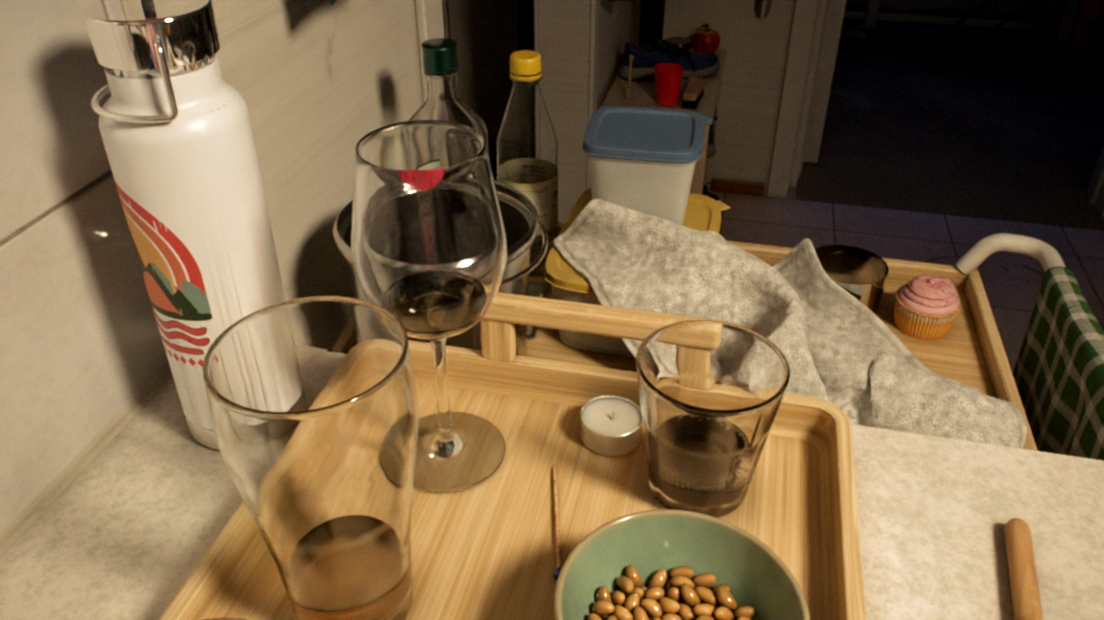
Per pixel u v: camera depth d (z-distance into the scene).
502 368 0.578
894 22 4.473
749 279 0.788
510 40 2.769
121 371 0.564
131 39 0.411
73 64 0.492
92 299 0.530
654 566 0.431
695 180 2.249
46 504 0.508
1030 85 3.731
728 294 0.792
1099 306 2.319
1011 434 0.708
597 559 0.418
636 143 0.828
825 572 0.461
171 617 0.410
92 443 0.545
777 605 0.399
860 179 2.947
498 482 0.515
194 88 0.437
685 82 2.369
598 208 0.828
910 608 0.451
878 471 0.534
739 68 2.657
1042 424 0.822
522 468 0.525
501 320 0.555
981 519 0.502
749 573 0.415
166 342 0.510
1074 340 0.780
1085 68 3.917
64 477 0.523
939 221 2.711
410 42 0.987
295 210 0.777
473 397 0.580
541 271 0.987
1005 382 0.795
